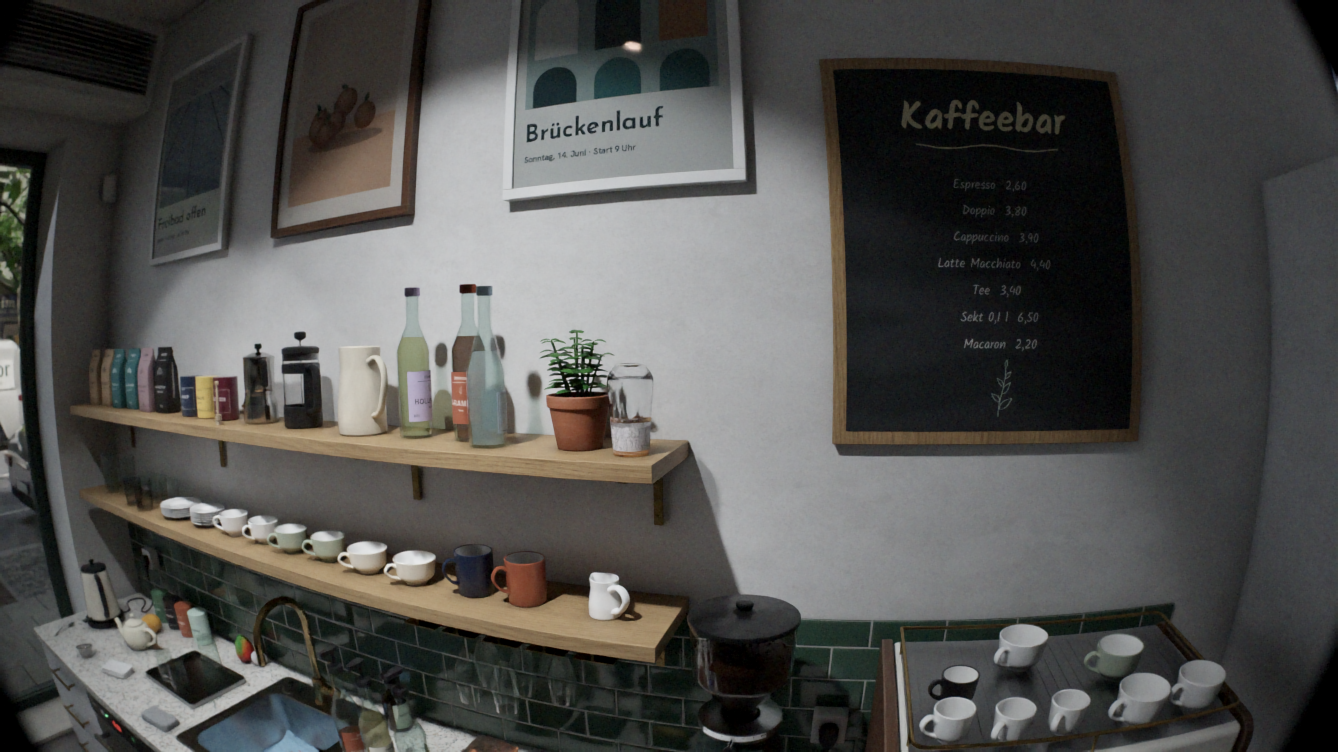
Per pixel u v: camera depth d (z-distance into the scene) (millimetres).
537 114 1300
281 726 1477
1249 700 776
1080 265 1022
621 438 1099
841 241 1150
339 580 1282
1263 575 851
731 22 1169
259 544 1452
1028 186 1042
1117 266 999
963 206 1081
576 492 1343
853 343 1154
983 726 765
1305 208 728
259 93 1580
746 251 1220
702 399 1259
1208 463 967
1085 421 1034
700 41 1196
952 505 1136
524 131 1310
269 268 1575
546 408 1351
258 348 1453
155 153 1770
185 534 1441
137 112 1768
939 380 1113
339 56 1454
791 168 1187
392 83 1404
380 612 1516
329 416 1529
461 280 1393
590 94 1265
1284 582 764
